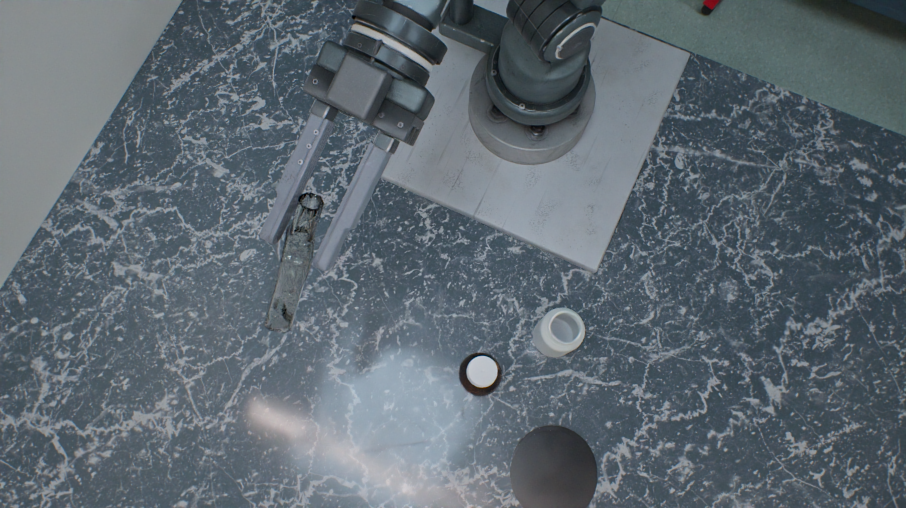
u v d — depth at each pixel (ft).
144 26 2.789
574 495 2.448
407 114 1.533
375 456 2.506
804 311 2.621
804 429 2.520
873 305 2.625
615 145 2.732
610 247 2.684
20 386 2.574
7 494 2.485
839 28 5.696
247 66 2.876
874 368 2.570
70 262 2.683
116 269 2.676
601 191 2.688
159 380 2.575
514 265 2.670
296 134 2.803
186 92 2.849
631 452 2.504
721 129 2.797
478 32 2.529
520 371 2.574
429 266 2.671
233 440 2.523
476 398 2.552
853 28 5.695
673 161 2.766
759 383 2.559
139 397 2.561
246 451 2.513
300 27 2.917
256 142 2.796
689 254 2.676
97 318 2.631
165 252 2.690
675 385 2.559
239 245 2.695
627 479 2.483
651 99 2.777
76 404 2.557
